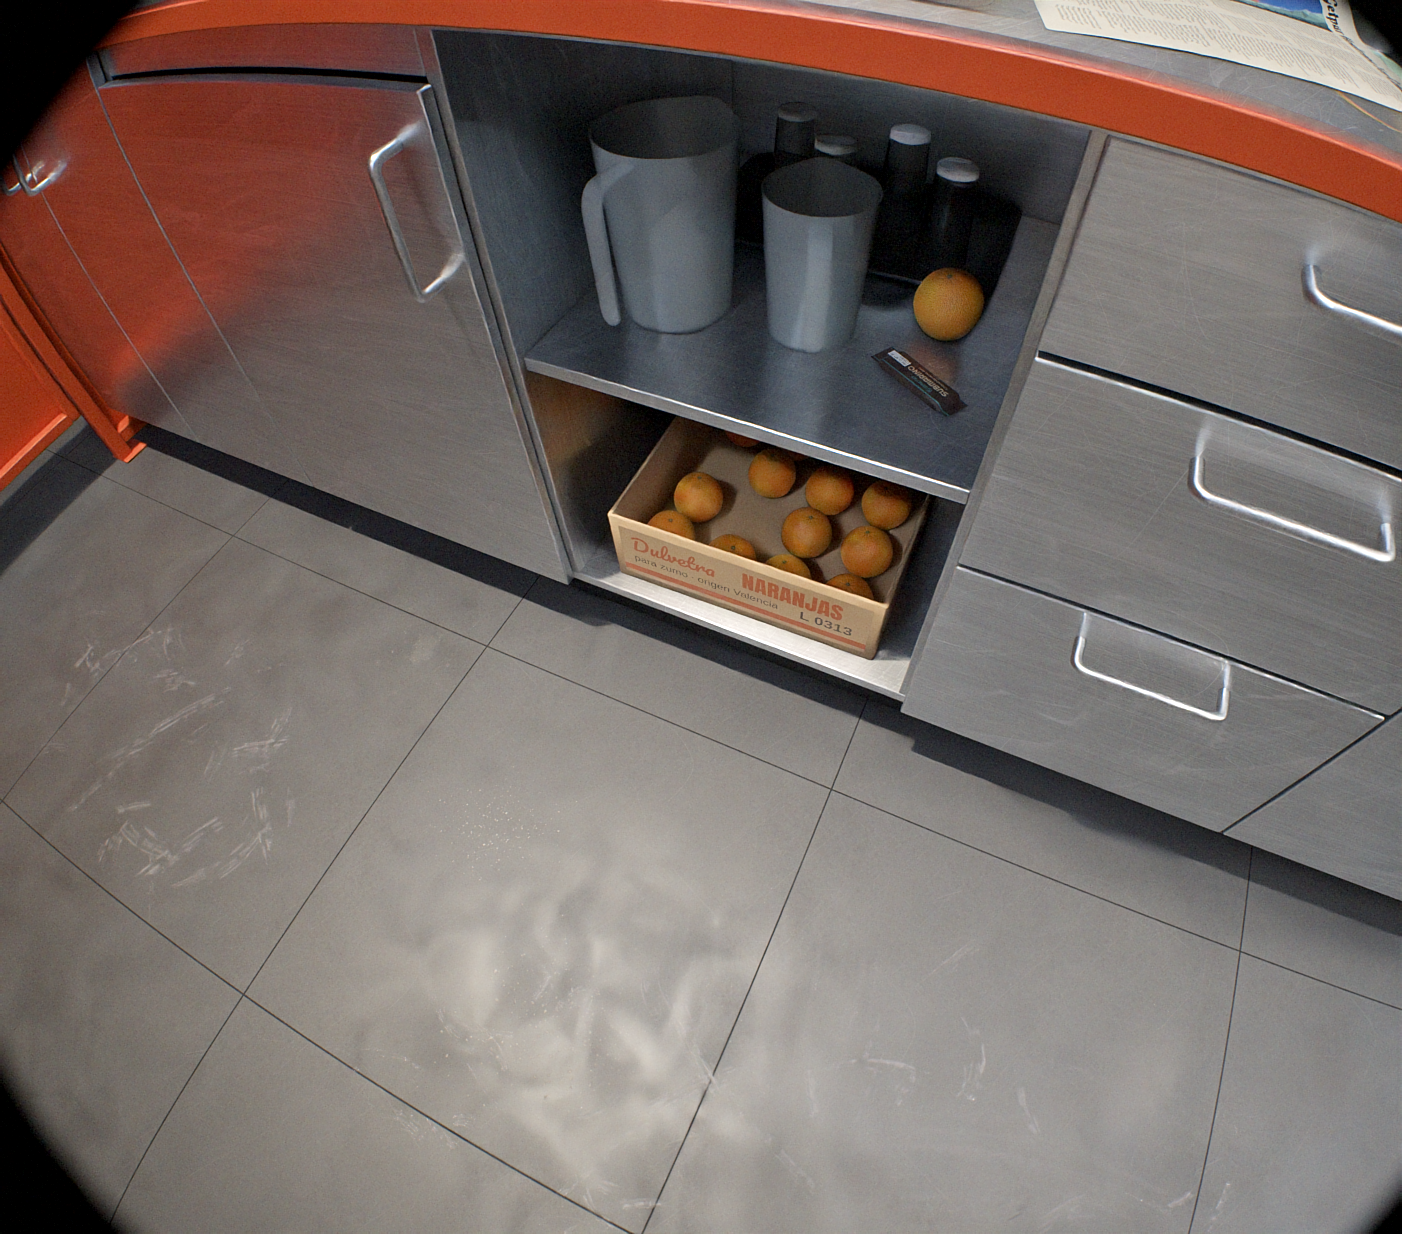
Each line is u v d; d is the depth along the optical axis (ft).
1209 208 1.349
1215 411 1.679
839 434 2.455
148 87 2.163
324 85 1.941
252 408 3.674
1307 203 1.256
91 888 3.242
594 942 3.184
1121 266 1.516
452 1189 2.653
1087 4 1.386
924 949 3.167
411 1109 2.806
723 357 2.675
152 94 2.185
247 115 2.130
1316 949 3.111
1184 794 2.907
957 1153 2.735
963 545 2.395
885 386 2.588
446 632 4.056
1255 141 1.179
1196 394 1.660
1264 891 3.267
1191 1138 2.723
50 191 2.868
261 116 2.114
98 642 4.017
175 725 3.733
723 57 1.477
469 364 2.687
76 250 3.179
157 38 2.043
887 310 2.836
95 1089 2.748
